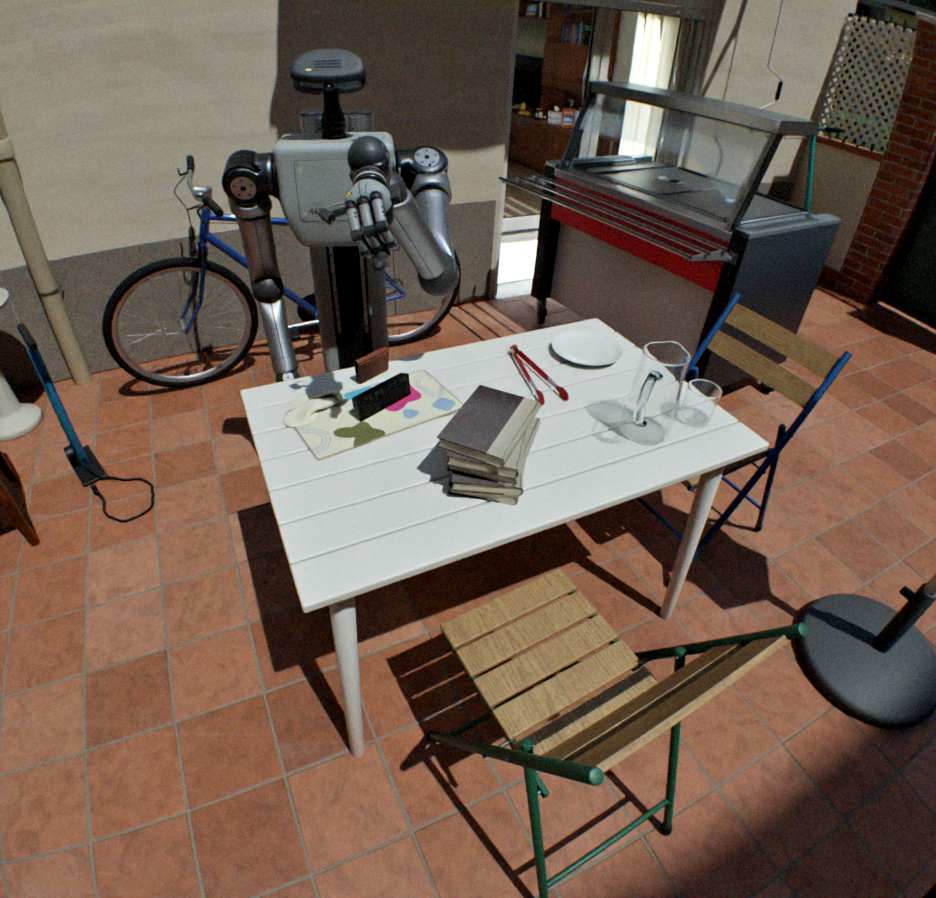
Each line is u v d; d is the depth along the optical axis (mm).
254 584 1791
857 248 3733
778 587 1835
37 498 2047
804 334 3349
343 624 1048
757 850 1207
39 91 1964
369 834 1240
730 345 1771
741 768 1369
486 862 1201
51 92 1988
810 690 1537
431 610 1737
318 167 1345
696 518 1450
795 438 2496
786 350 1630
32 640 1575
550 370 1498
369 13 2328
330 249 1669
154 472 2191
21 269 2317
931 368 3104
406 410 1329
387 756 1389
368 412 1294
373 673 1568
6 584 1727
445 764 1378
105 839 1177
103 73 2037
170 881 1124
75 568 1799
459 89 2701
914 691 1454
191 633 1639
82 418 2453
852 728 1439
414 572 973
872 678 1487
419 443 1237
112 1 1892
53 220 2273
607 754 689
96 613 1671
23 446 2284
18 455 2239
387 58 2478
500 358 1541
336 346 1883
